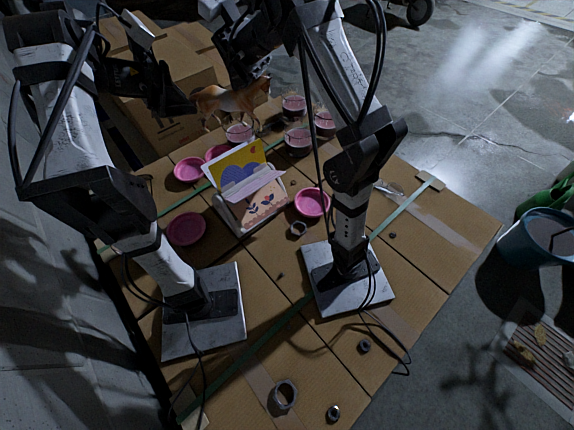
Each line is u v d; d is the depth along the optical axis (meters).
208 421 0.521
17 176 0.266
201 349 0.585
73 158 0.283
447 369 1.104
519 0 3.430
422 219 0.787
